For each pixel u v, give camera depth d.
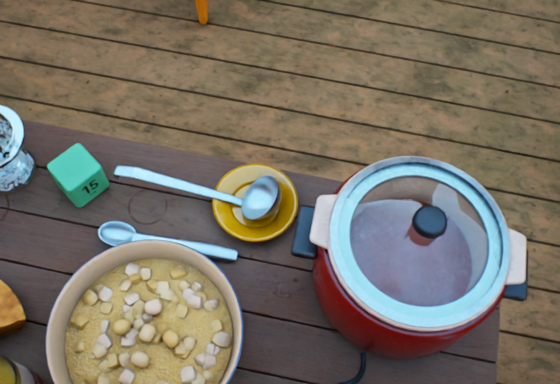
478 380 0.820
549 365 1.677
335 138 1.980
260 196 0.923
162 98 2.030
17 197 0.921
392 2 2.240
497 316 0.859
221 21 2.180
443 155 1.963
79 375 0.748
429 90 2.072
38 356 0.819
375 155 1.956
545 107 2.055
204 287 0.804
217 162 0.955
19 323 0.808
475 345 0.840
